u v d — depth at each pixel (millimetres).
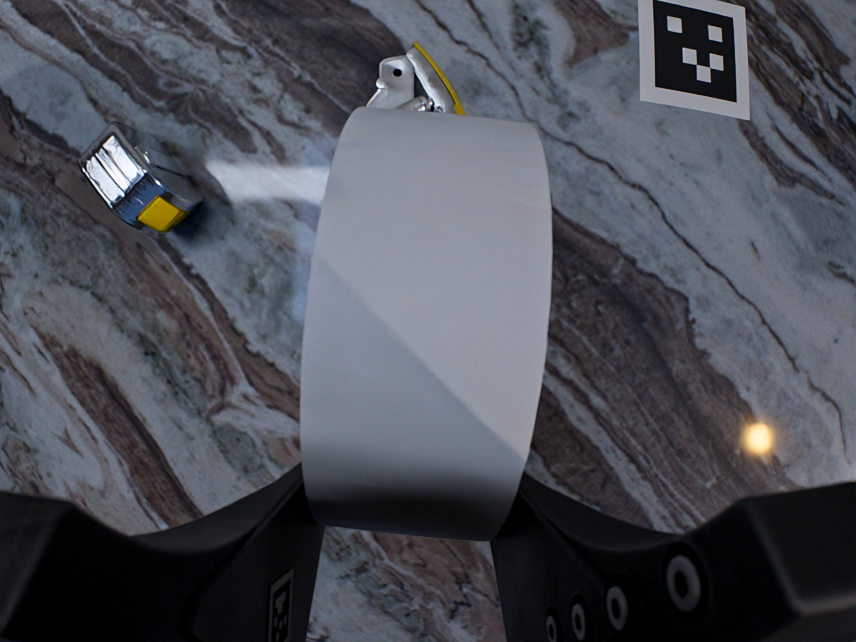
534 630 88
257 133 287
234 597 67
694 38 275
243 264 298
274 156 289
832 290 296
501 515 100
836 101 278
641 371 304
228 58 281
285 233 295
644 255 295
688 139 285
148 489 318
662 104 282
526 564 95
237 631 67
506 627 112
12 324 304
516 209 91
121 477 317
